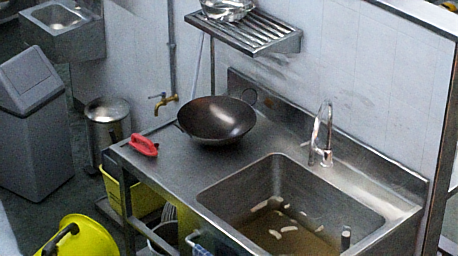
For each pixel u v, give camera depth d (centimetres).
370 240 349.4
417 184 365.0
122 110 505.7
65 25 523.1
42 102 473.6
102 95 546.5
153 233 411.1
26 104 464.2
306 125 404.6
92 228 424.8
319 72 387.6
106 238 425.6
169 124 416.6
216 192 382.8
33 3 666.4
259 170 398.3
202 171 387.0
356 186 380.9
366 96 371.2
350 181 383.7
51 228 481.5
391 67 353.9
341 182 383.0
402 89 354.0
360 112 377.8
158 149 399.9
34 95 469.5
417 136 357.7
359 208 374.0
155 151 392.4
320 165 393.0
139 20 481.1
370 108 372.2
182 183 379.4
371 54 359.5
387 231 354.2
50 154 494.0
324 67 383.9
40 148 484.3
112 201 486.7
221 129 413.5
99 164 517.7
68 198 504.1
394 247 365.6
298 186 399.7
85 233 421.3
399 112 360.2
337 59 375.8
